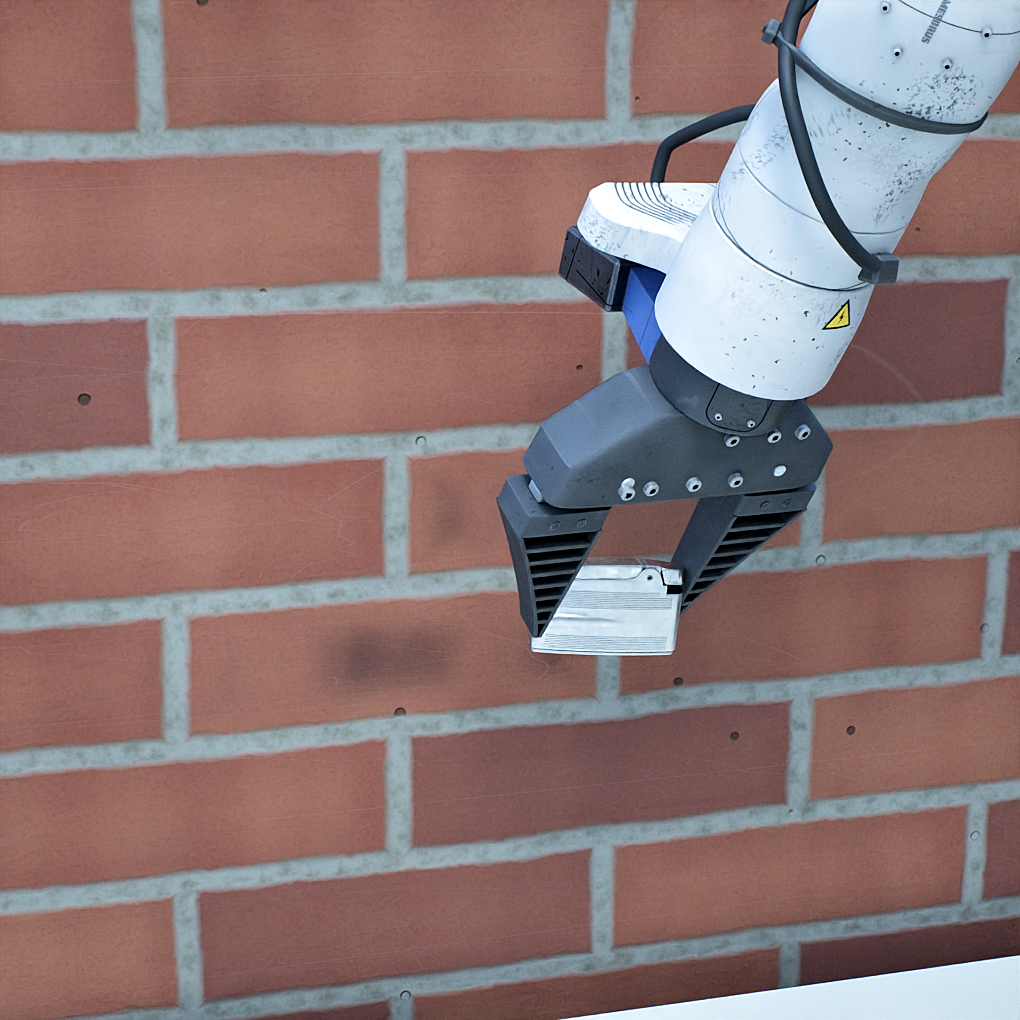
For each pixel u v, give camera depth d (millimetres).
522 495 810
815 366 763
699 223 761
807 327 746
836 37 665
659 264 801
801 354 755
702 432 800
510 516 814
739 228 735
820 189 690
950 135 686
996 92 671
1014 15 645
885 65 663
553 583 848
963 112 676
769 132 714
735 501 862
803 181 710
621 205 793
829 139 695
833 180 705
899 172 700
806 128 684
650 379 800
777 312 742
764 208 724
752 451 824
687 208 807
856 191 706
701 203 813
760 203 725
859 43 661
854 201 710
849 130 689
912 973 1128
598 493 801
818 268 730
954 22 643
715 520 875
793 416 820
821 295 738
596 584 884
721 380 764
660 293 784
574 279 856
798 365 759
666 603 895
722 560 895
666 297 775
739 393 776
